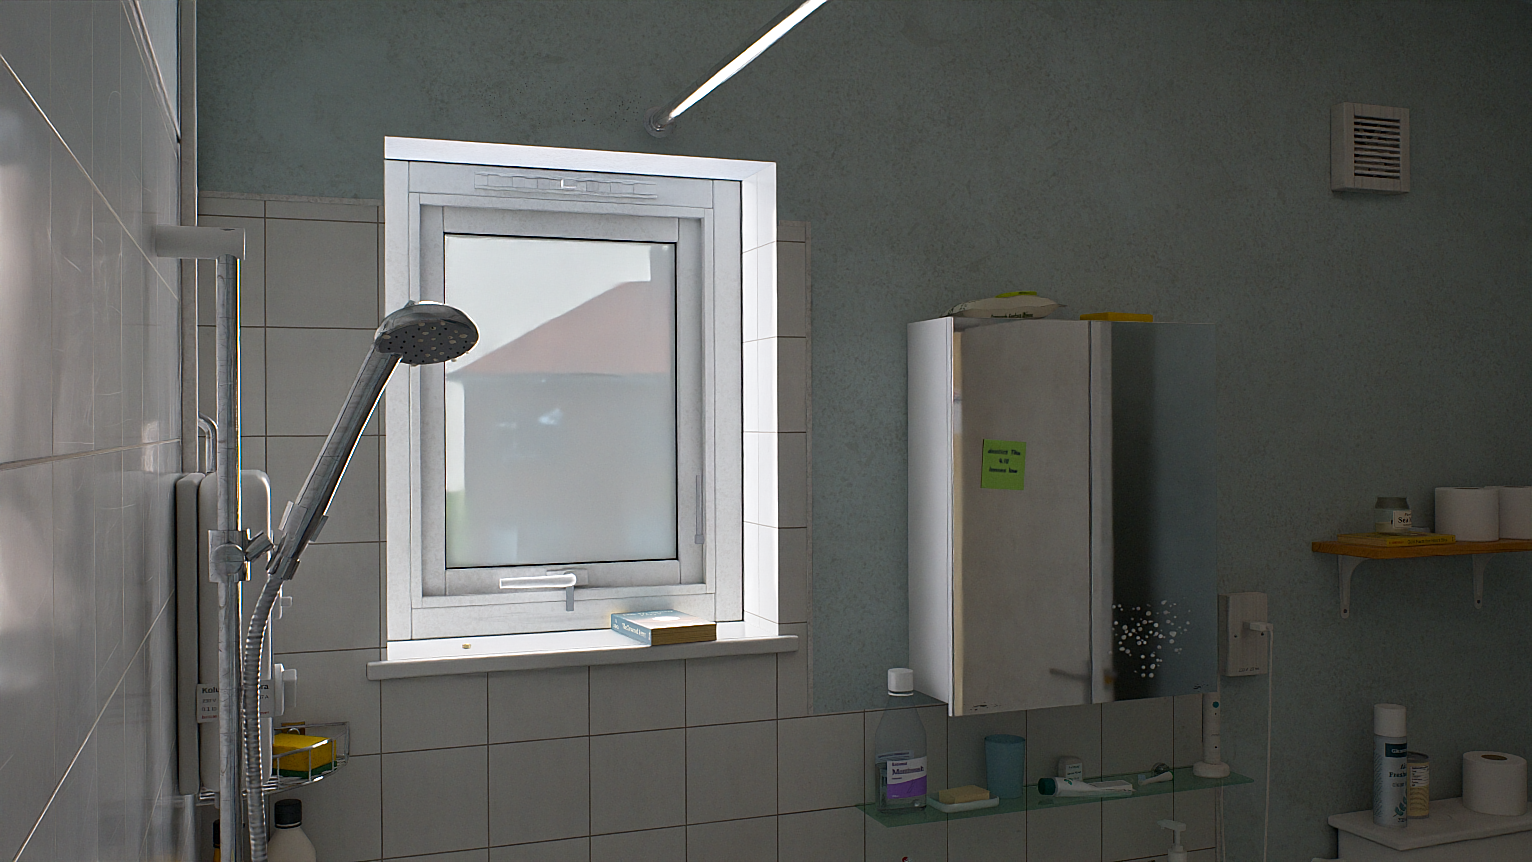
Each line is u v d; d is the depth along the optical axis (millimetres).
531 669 1946
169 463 1299
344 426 1187
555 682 1976
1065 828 2284
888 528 2166
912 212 2180
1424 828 2388
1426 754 2567
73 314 670
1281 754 2445
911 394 2162
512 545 2153
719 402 2239
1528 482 2660
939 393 2072
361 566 1880
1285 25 2445
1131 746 2330
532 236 2162
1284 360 2445
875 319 2157
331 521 1866
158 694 1153
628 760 2015
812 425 2119
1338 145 2462
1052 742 2274
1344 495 2495
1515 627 2648
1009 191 2243
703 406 2238
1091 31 2299
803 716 2114
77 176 685
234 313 1162
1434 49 2572
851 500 2143
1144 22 2337
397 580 2057
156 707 1132
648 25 2024
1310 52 2466
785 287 2102
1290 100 2449
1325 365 2479
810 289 2114
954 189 2207
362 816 1881
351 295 1874
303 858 1799
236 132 1821
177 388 1417
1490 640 2625
